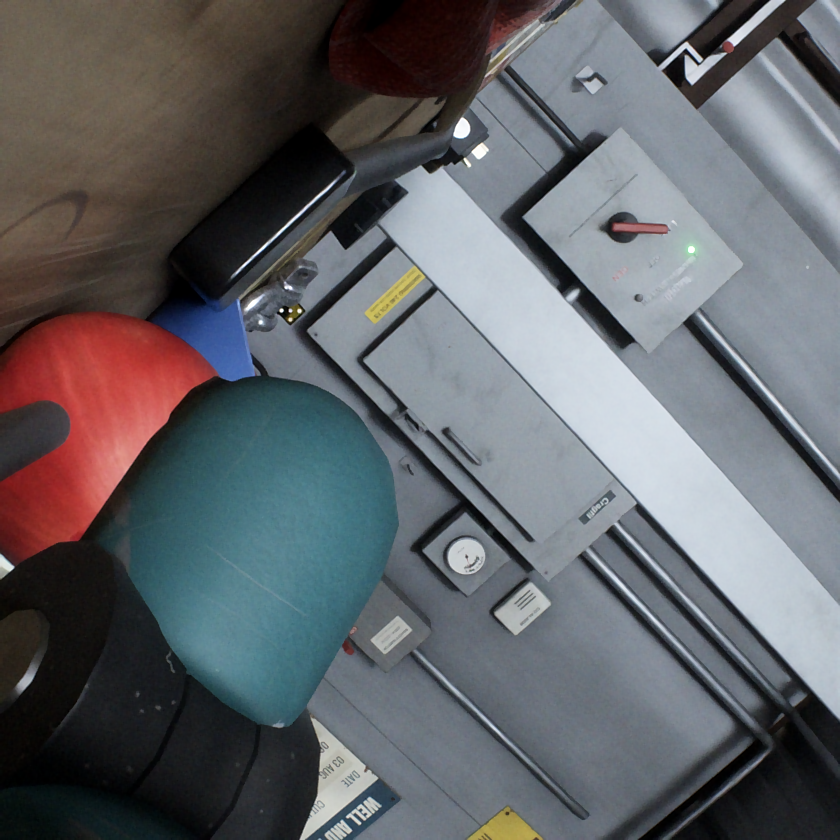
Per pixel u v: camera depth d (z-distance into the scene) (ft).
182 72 0.706
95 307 1.195
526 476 8.599
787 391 9.050
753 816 9.169
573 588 9.266
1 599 0.257
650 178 8.419
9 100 0.507
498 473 8.593
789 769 9.261
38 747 0.211
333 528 0.256
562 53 8.638
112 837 0.211
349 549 0.260
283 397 0.268
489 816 9.562
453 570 8.937
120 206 0.890
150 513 0.249
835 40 9.193
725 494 3.625
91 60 0.552
